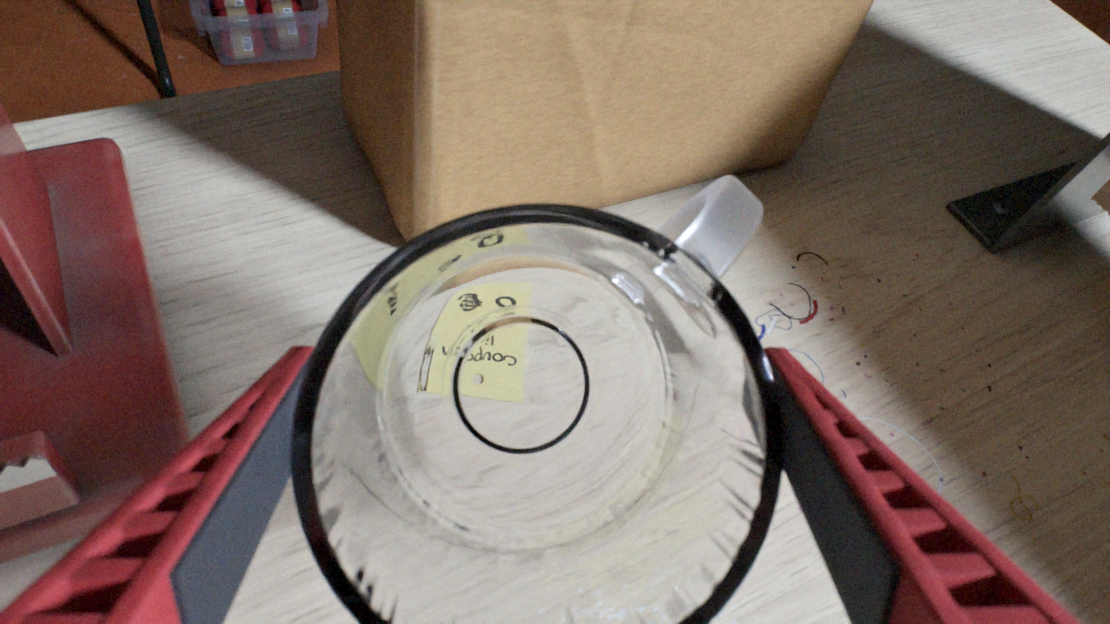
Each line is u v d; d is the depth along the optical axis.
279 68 1.760
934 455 0.299
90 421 0.232
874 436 0.116
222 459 0.107
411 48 0.243
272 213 0.322
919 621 0.085
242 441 0.112
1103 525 0.291
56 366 0.241
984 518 0.285
